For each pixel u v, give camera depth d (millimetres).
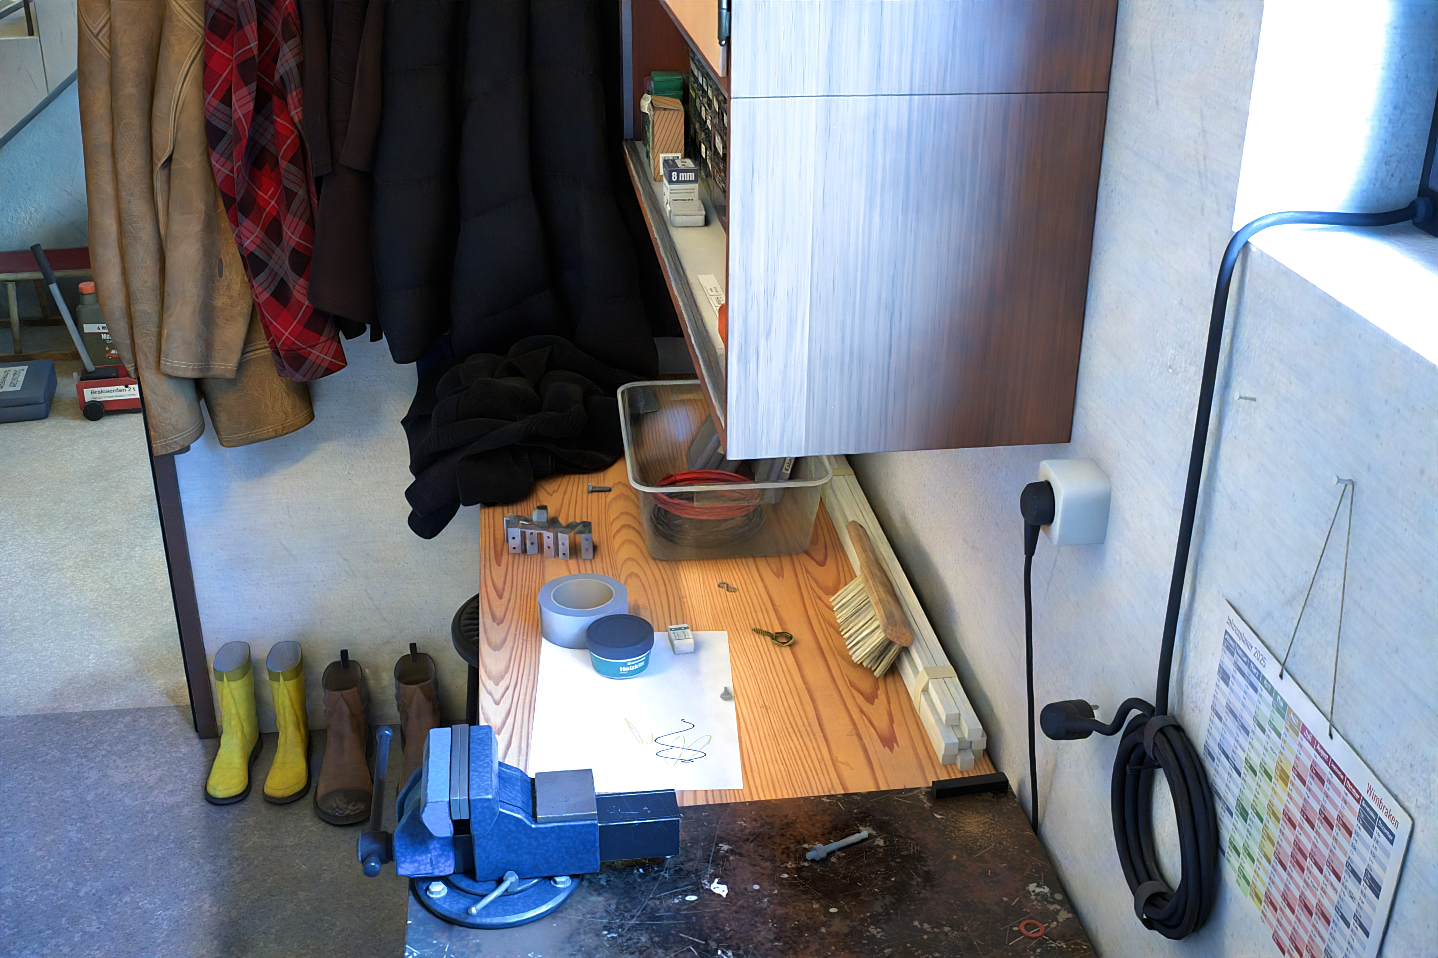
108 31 2389
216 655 2900
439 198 2408
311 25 2349
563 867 1486
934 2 1268
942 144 1320
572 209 2418
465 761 1462
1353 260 1045
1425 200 1097
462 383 2505
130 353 2567
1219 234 1130
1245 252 1091
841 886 1515
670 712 1831
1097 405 1390
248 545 2874
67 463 4187
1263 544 1088
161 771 2931
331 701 2879
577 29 2325
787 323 1371
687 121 2480
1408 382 897
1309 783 1031
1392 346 912
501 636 1984
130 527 3846
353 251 2450
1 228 5093
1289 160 1092
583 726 1803
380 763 1610
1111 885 1413
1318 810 1020
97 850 2717
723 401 1493
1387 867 938
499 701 1849
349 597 2949
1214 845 1170
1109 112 1324
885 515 2229
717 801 1677
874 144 1312
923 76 1293
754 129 1293
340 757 2856
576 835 1471
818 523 2280
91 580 3600
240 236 2478
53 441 4319
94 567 3657
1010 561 1664
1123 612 1353
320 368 2556
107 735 3035
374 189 2432
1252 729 1111
